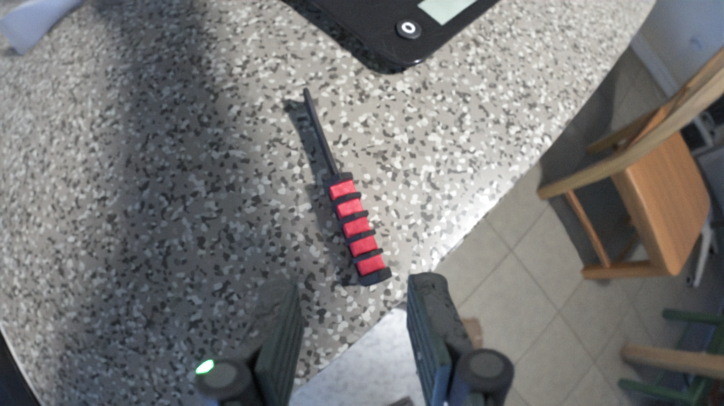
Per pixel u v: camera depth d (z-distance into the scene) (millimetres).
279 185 207
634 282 1179
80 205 191
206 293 191
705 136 1152
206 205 201
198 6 228
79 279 182
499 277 1127
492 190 220
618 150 829
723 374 551
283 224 203
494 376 69
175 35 222
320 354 191
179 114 210
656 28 1230
